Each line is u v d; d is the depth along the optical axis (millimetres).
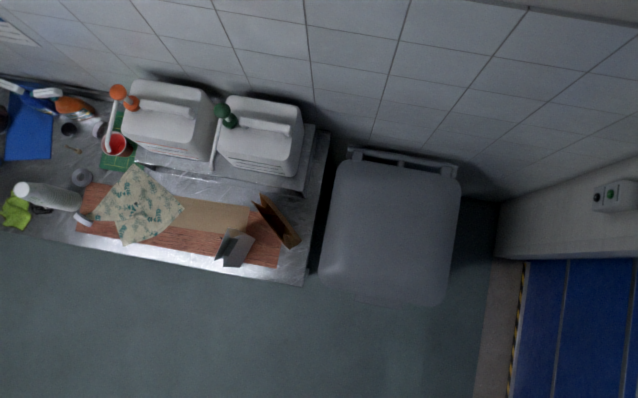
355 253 1901
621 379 1710
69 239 2001
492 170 2105
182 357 2762
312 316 2781
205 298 2801
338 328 2771
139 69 1630
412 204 1922
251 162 1629
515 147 1720
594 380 1890
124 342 2777
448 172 1971
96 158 2042
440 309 2777
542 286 2519
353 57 1227
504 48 1042
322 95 1551
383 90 1412
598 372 1873
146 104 1514
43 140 2051
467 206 2848
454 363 2739
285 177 1808
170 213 2001
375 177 1941
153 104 1514
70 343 2780
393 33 1066
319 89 1502
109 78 1796
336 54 1228
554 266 2425
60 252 2845
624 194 1509
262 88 1591
